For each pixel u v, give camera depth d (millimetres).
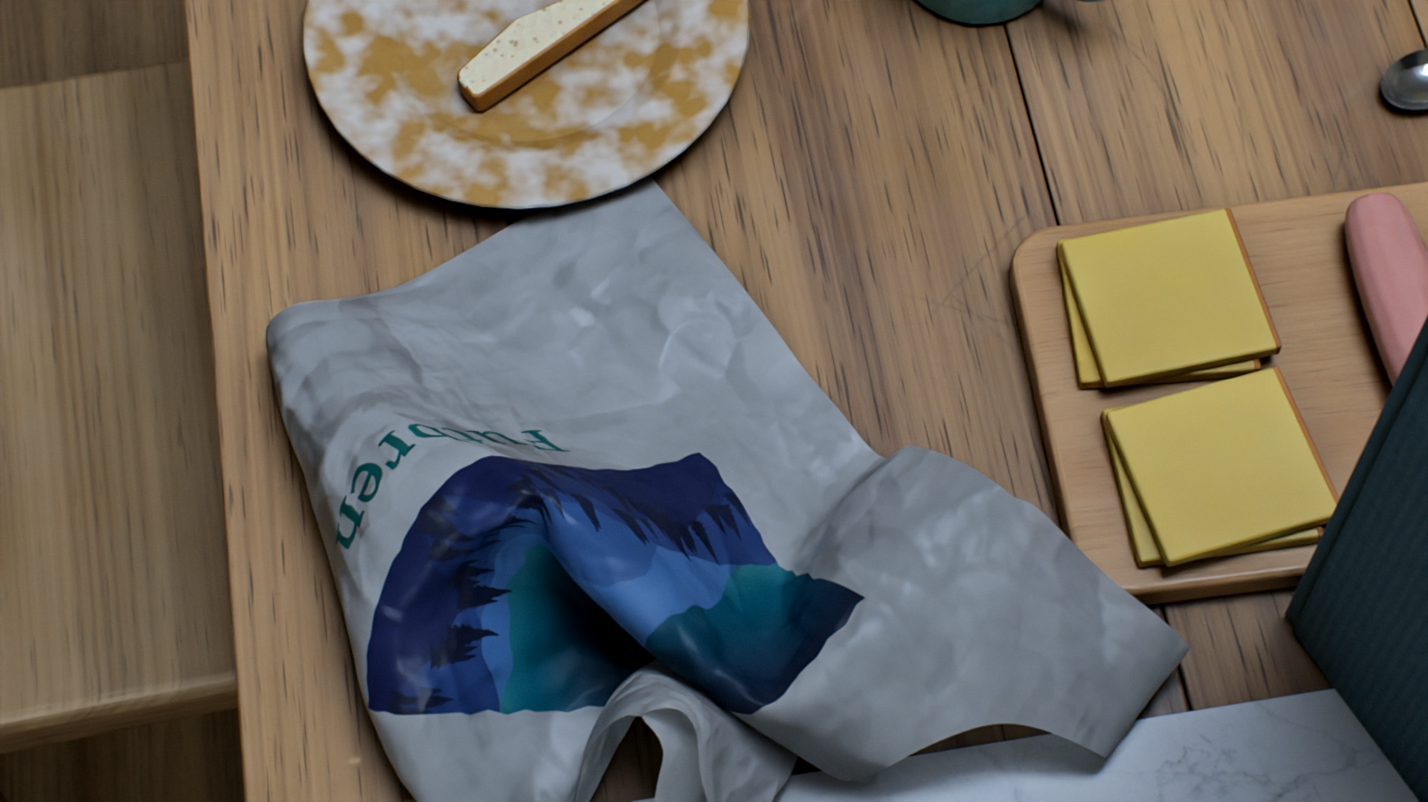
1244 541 936
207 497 1304
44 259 1375
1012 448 988
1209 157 1054
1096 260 995
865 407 998
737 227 1039
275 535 972
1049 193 1050
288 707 938
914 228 1038
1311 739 926
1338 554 877
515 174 1036
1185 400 964
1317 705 932
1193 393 966
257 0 1098
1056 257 1012
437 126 1052
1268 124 1062
